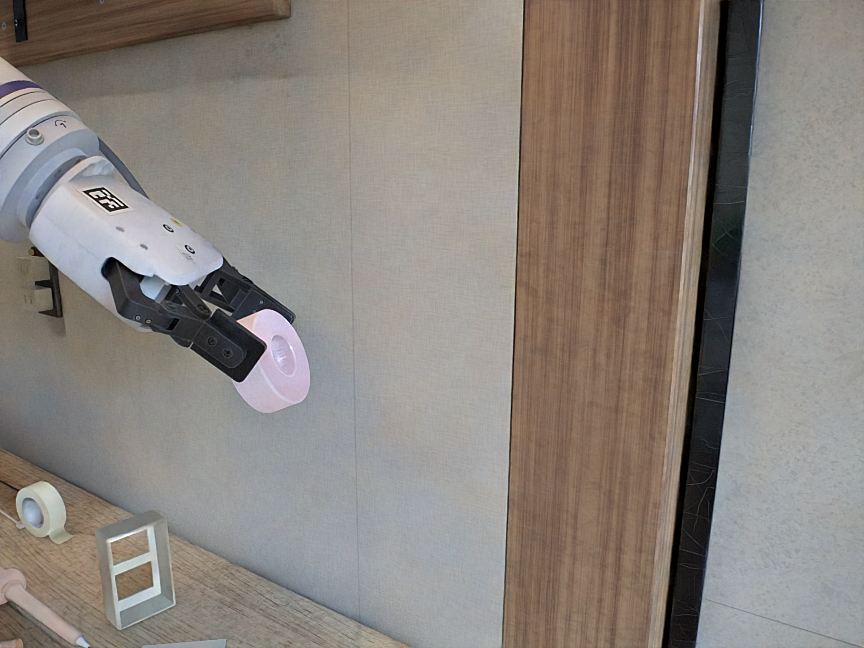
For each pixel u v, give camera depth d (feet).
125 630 1.877
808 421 1.332
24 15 2.293
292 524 2.078
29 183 1.425
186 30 1.867
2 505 2.560
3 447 3.172
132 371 2.417
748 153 1.303
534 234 1.461
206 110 1.958
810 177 1.254
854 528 1.318
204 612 1.966
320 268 1.821
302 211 1.820
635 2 1.258
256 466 2.123
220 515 2.279
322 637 1.869
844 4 1.171
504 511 1.634
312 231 1.813
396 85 1.584
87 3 2.091
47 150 1.408
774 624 1.439
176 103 2.027
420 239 1.626
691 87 1.232
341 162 1.716
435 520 1.759
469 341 1.601
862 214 1.218
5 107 1.381
